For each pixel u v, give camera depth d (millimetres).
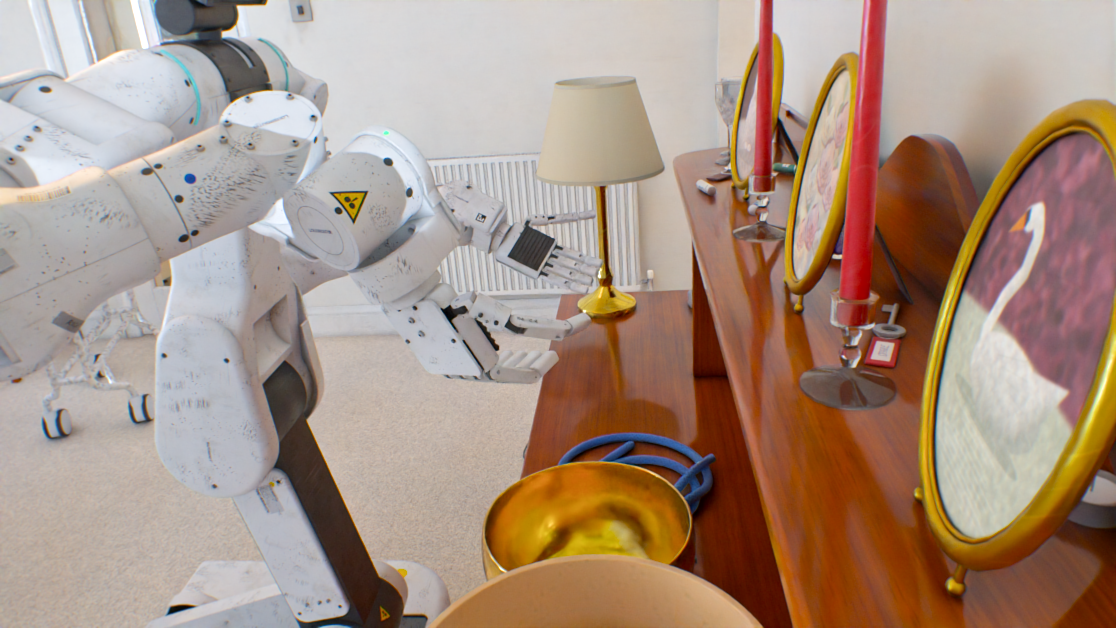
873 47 477
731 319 707
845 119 645
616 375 1324
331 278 1277
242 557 2122
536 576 591
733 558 877
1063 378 308
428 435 2669
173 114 776
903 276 778
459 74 3084
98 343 3687
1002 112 697
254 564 1511
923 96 886
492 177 3140
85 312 538
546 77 3062
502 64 3056
